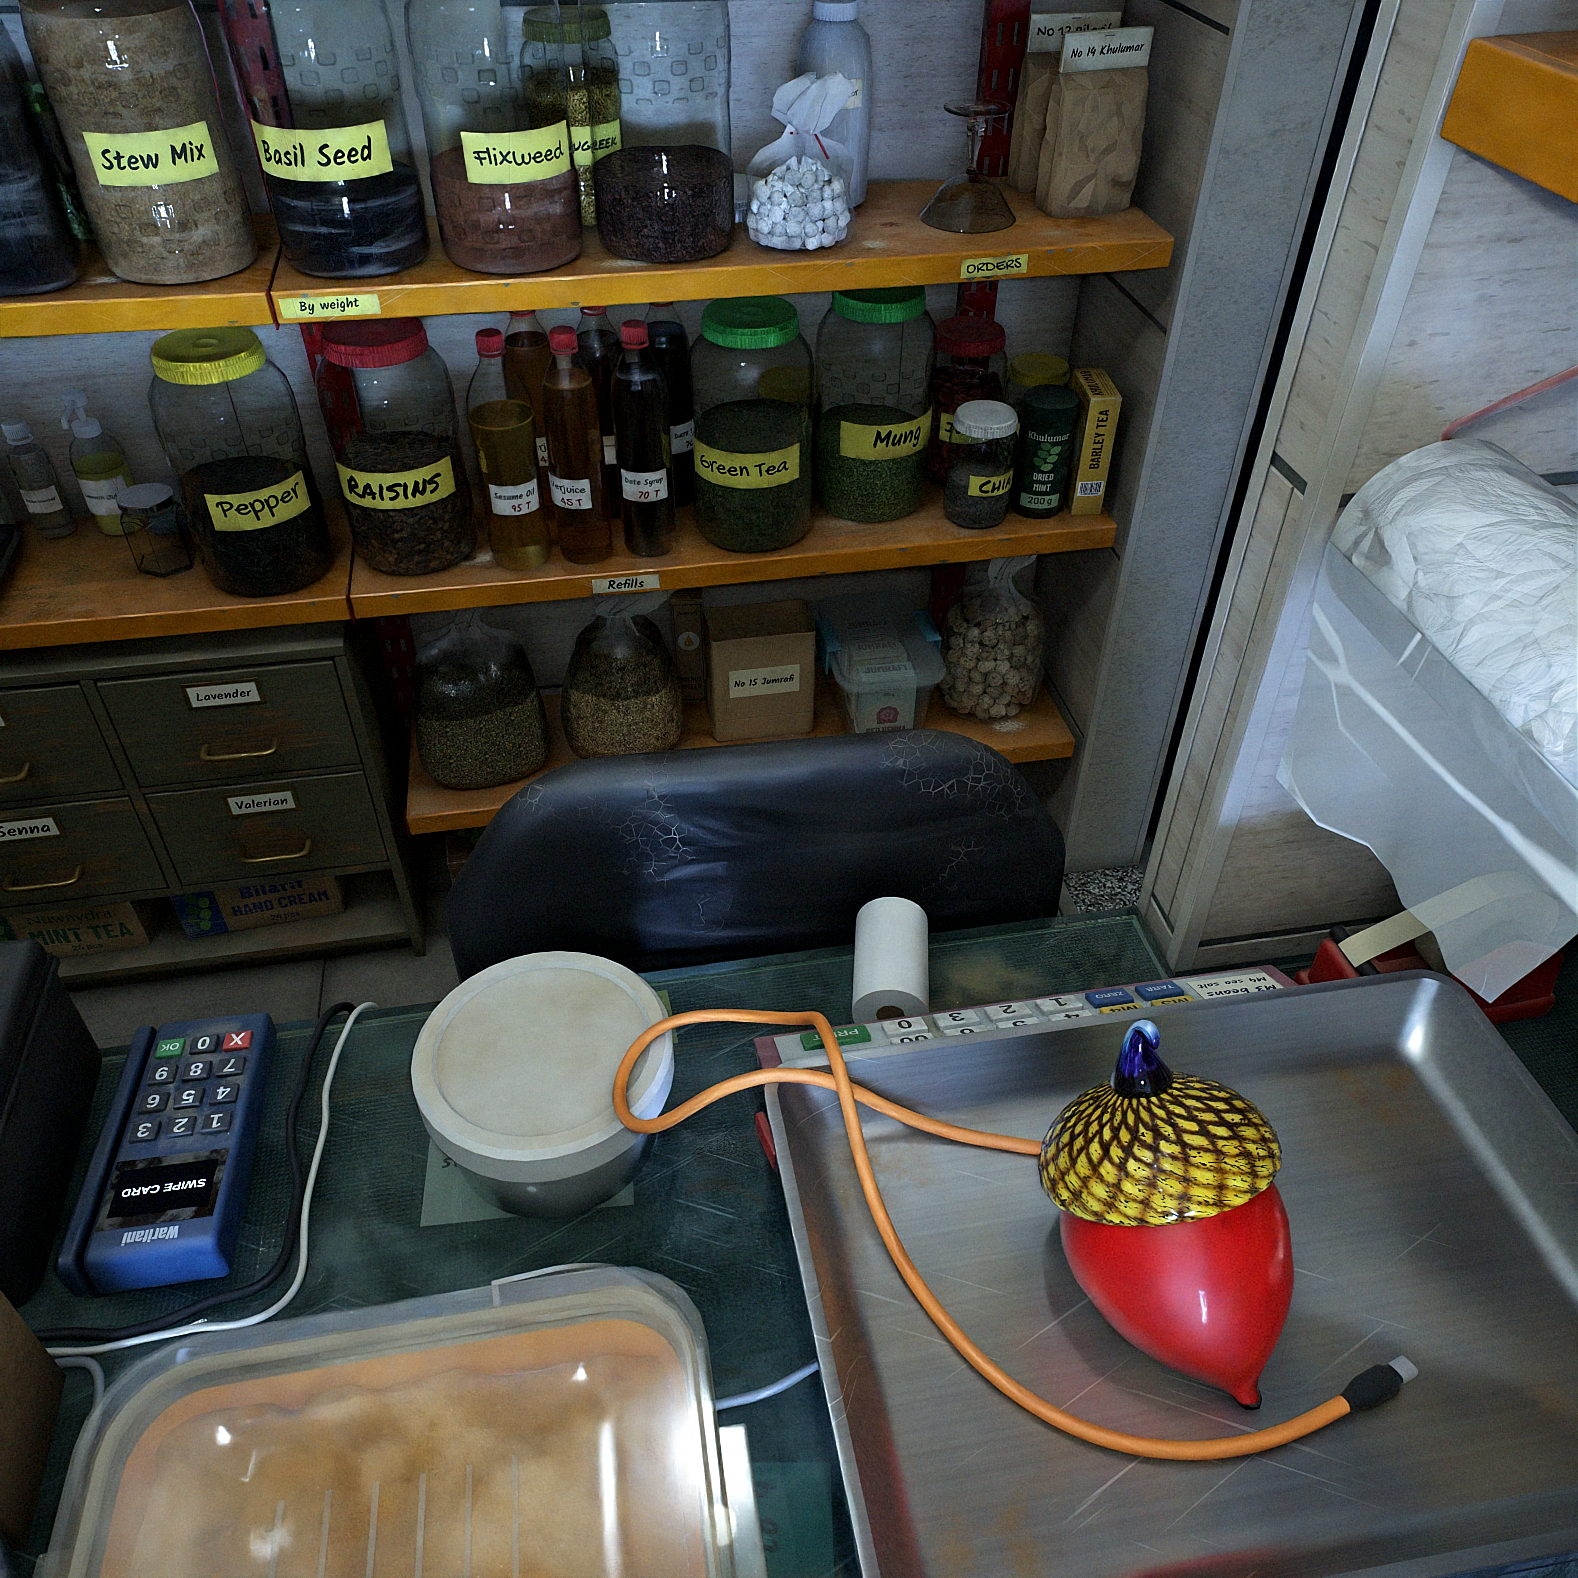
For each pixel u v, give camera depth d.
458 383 1.803
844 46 1.497
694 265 1.473
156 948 2.025
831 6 1.484
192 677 1.689
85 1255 0.675
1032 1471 0.519
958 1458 0.522
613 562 1.715
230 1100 0.749
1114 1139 0.524
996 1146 0.625
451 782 1.924
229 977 2.061
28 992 0.711
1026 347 1.922
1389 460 0.635
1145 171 1.644
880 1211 0.589
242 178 1.595
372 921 2.069
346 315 1.429
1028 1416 0.535
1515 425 0.635
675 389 1.708
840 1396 0.506
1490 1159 0.624
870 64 1.531
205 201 1.375
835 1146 0.629
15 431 1.654
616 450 1.645
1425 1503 0.512
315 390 1.774
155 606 1.628
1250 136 1.484
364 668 1.839
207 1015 2.003
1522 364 0.614
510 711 1.883
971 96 1.685
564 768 0.816
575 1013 0.738
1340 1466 0.522
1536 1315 0.570
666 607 2.098
